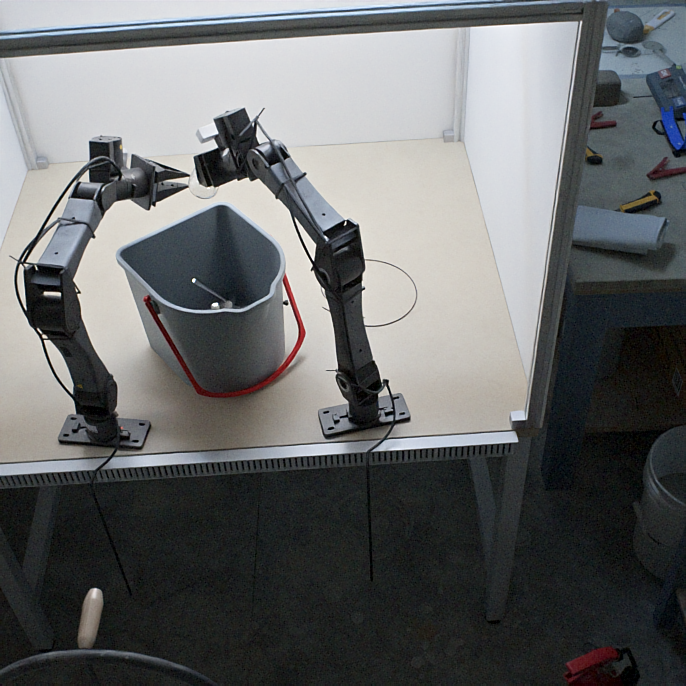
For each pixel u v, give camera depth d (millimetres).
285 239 2471
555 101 1659
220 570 2706
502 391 2054
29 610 2385
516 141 2019
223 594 2649
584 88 1430
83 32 1325
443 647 2508
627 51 3058
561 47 1592
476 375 2091
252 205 2586
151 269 2115
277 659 2501
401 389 2070
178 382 2112
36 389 2113
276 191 1770
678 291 2283
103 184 1812
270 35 1343
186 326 1934
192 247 2158
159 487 2929
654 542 2556
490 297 2276
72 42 1339
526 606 2586
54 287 1696
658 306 2363
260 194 2623
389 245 2436
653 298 2344
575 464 2773
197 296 2235
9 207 2582
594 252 2333
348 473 2941
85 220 1758
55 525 2840
